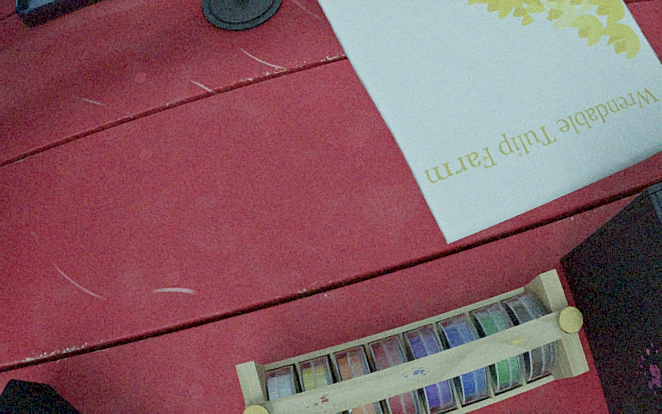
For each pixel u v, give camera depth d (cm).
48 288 39.7
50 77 46.0
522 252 39.4
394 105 43.5
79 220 41.4
